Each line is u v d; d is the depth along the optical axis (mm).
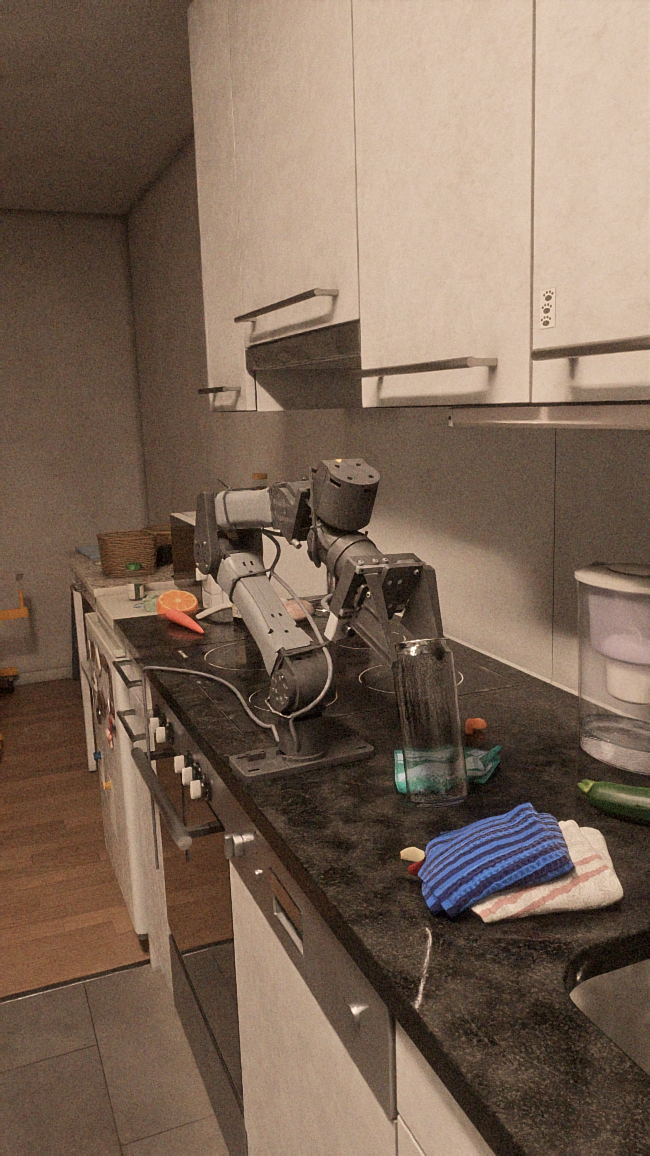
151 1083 1840
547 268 852
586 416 848
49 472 4496
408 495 1900
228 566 1259
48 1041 1974
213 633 1894
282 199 1482
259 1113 1296
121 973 2205
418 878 891
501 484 1566
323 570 2321
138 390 4596
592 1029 670
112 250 4438
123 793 2155
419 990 721
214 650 1760
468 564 1698
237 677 1578
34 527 4512
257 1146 1329
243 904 1257
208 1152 1665
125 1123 1739
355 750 1199
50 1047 1956
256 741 1272
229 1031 1446
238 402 1830
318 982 964
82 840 2899
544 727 1288
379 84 1127
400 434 1905
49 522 4535
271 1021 1180
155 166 3573
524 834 856
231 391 1869
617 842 949
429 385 1087
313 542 1027
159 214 3783
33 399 4412
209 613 2021
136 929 2210
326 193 1314
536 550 1489
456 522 1724
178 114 2956
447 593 1786
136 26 2270
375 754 1210
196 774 1422
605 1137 572
